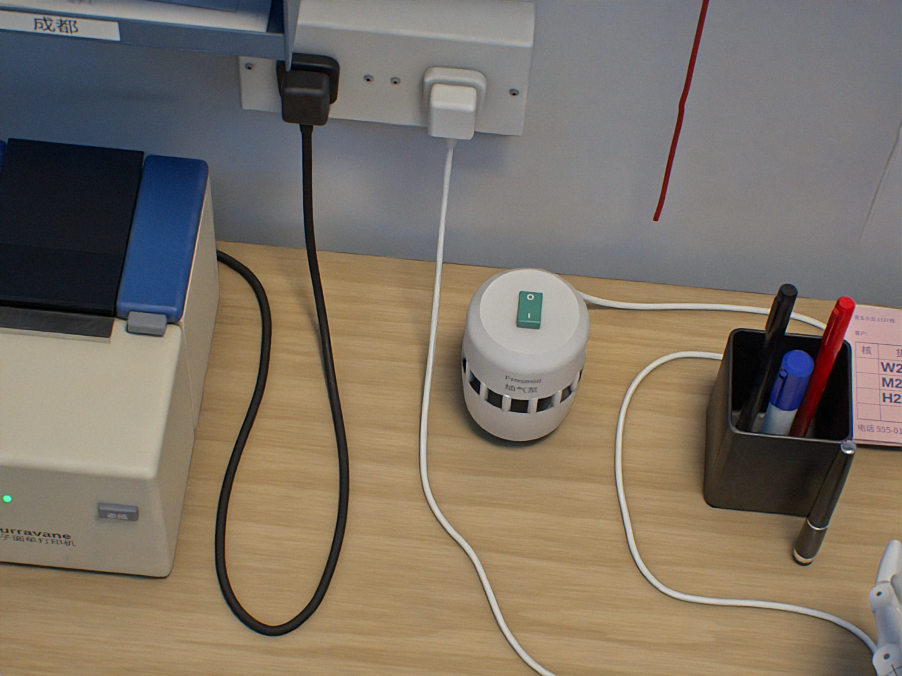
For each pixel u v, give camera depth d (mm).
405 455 1341
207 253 1306
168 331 1221
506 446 1348
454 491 1329
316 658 1265
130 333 1219
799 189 1355
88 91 1333
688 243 1415
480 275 1416
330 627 1276
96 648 1262
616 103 1298
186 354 1257
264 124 1345
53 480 1185
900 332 1388
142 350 1213
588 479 1338
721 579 1305
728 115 1298
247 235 1451
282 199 1412
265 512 1315
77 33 1028
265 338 1375
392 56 1226
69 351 1211
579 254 1436
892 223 1377
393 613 1283
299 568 1296
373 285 1407
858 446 1360
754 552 1316
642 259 1435
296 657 1265
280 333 1384
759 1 1210
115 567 1273
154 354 1212
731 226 1394
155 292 1218
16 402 1192
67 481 1185
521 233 1421
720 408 1292
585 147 1337
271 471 1330
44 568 1288
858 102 1278
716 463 1291
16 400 1192
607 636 1282
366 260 1418
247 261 1413
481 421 1323
